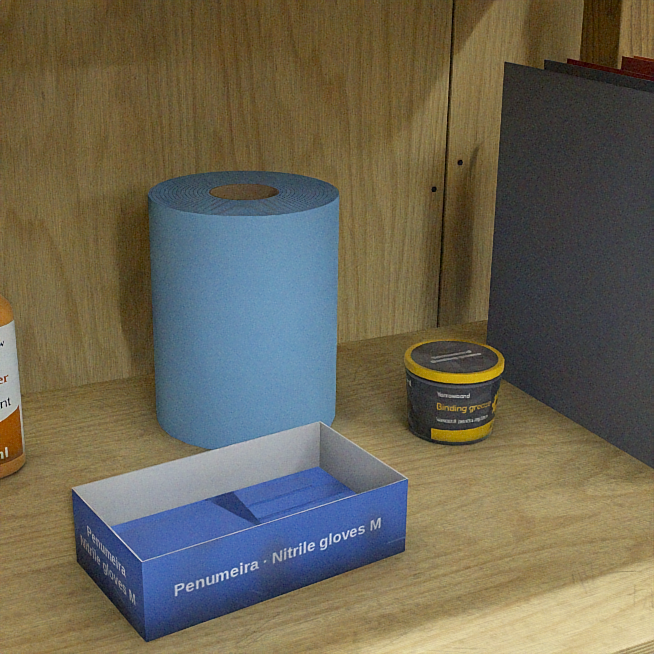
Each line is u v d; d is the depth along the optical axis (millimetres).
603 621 794
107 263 1223
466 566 858
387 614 799
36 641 762
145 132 1195
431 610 804
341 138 1296
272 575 808
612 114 988
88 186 1187
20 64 1118
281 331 998
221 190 1054
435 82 1326
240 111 1233
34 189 1163
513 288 1155
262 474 928
